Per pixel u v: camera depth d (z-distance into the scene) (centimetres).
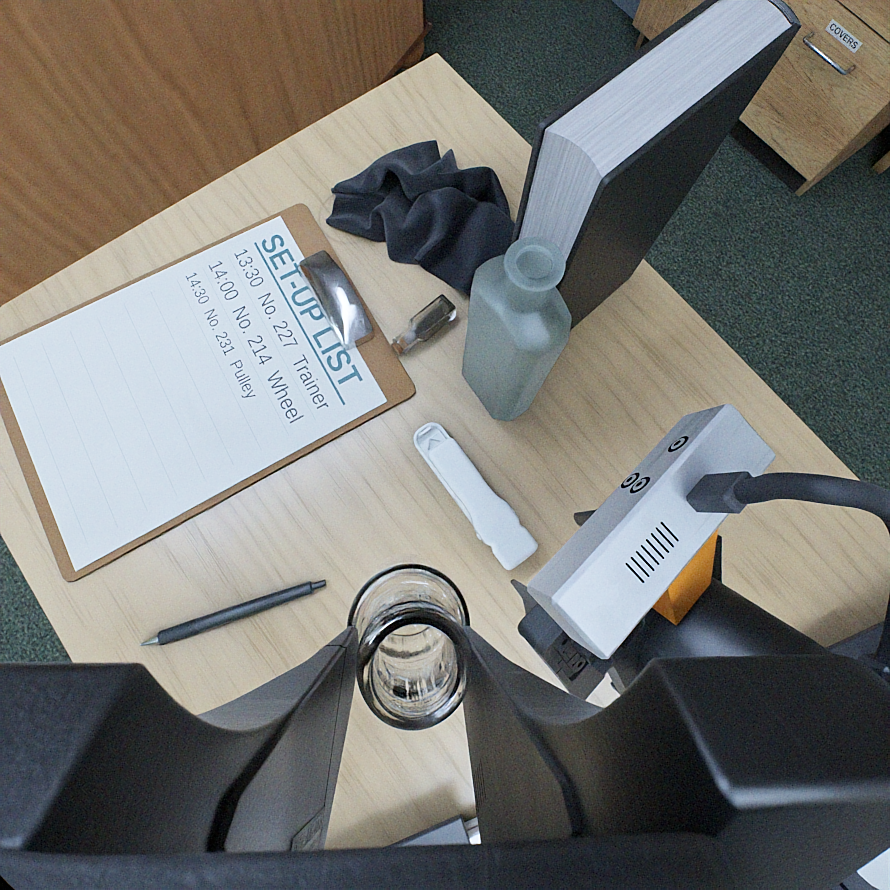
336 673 10.4
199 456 38.3
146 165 84.9
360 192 43.2
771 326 128.8
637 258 39.2
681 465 14.6
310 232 43.9
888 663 14.8
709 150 28.5
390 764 33.8
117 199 83.3
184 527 37.4
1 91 61.2
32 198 71.4
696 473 14.7
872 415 123.4
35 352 40.1
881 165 140.7
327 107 119.2
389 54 130.2
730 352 42.7
